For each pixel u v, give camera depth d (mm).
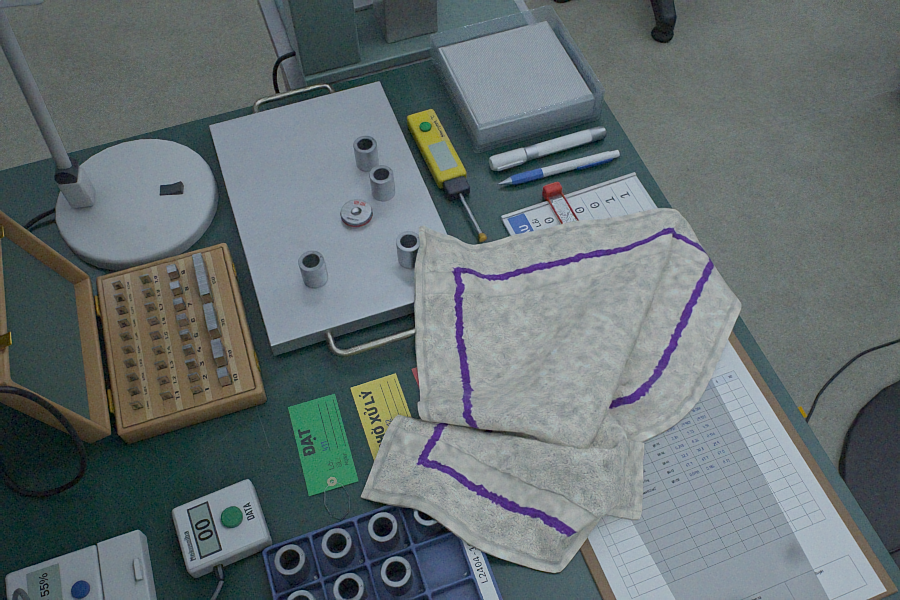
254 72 2155
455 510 703
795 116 2054
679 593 692
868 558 705
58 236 894
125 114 2083
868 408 1622
